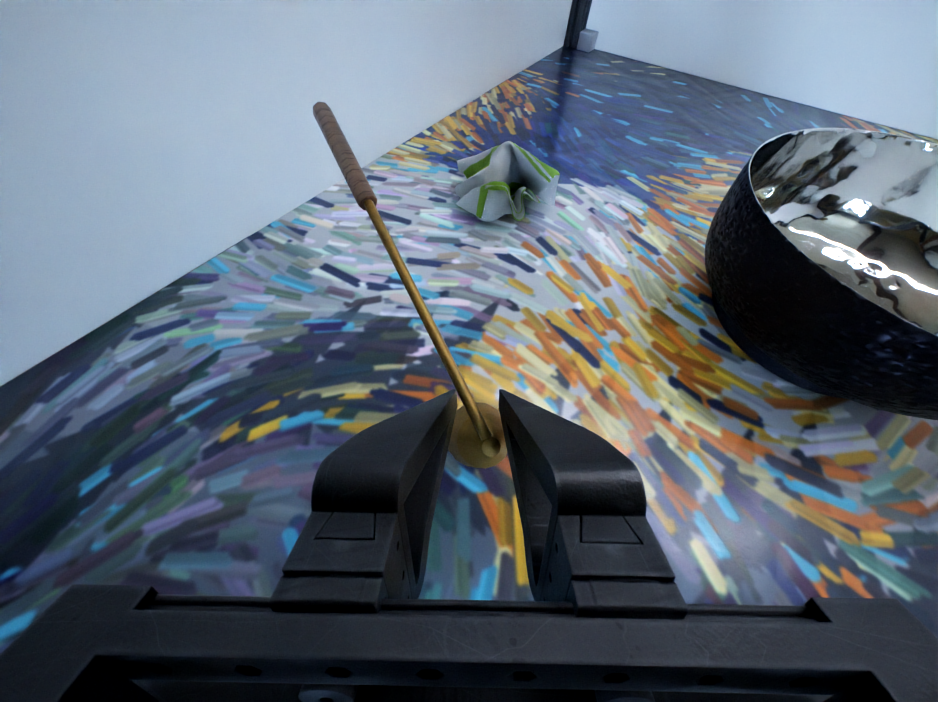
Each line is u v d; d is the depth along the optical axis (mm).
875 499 223
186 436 229
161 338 270
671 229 368
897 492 226
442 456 118
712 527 210
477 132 468
